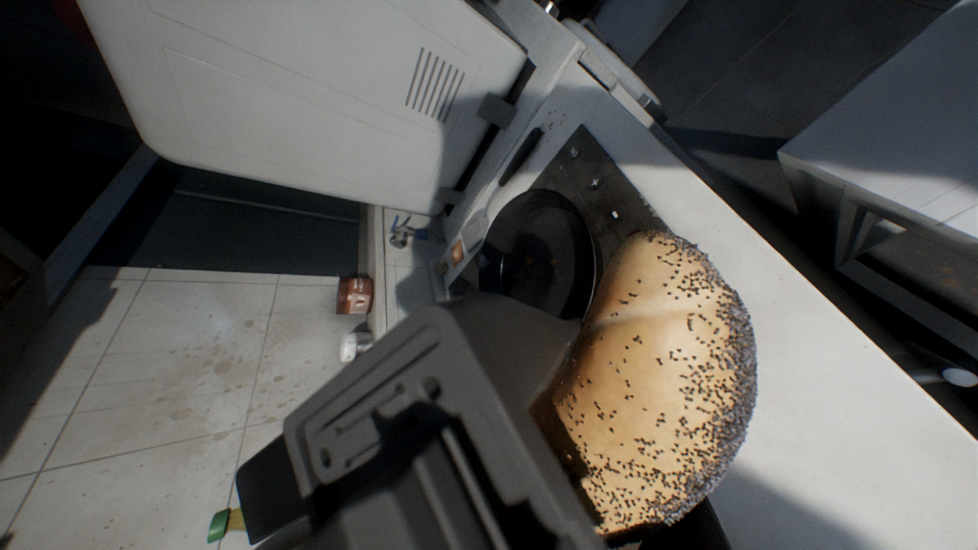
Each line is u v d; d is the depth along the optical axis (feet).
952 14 0.425
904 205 0.444
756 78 2.726
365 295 1.947
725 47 2.977
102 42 1.049
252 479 0.221
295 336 1.822
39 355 1.230
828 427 0.537
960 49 0.416
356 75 1.337
